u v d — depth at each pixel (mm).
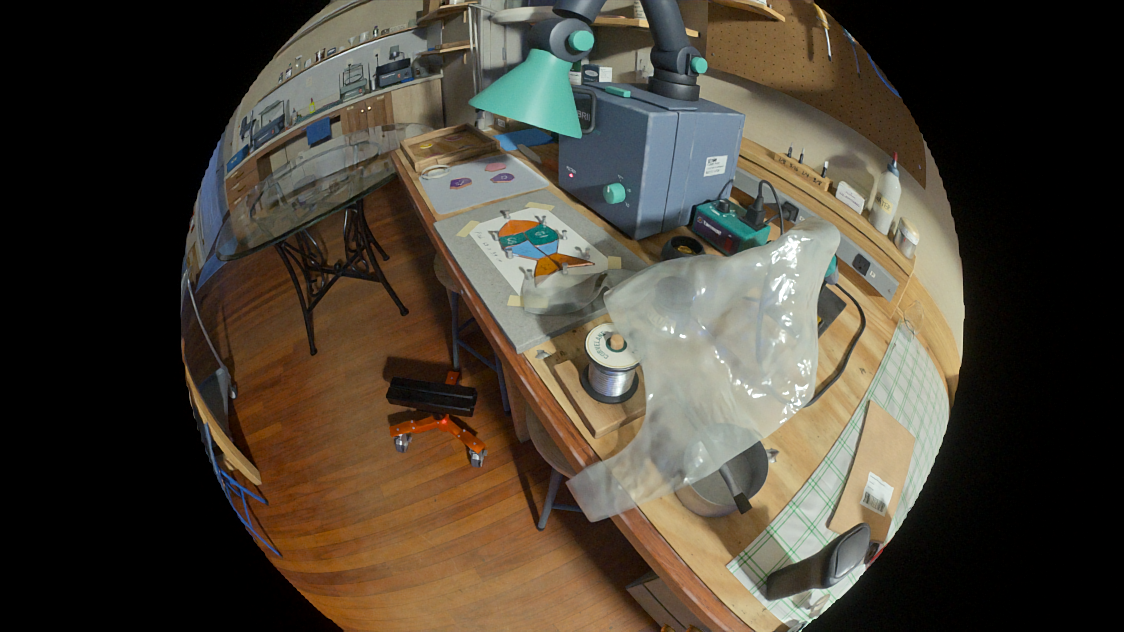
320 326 1574
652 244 599
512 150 912
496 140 893
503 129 1024
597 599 825
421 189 749
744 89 674
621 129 503
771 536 262
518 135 992
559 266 523
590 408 359
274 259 2024
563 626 749
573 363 399
